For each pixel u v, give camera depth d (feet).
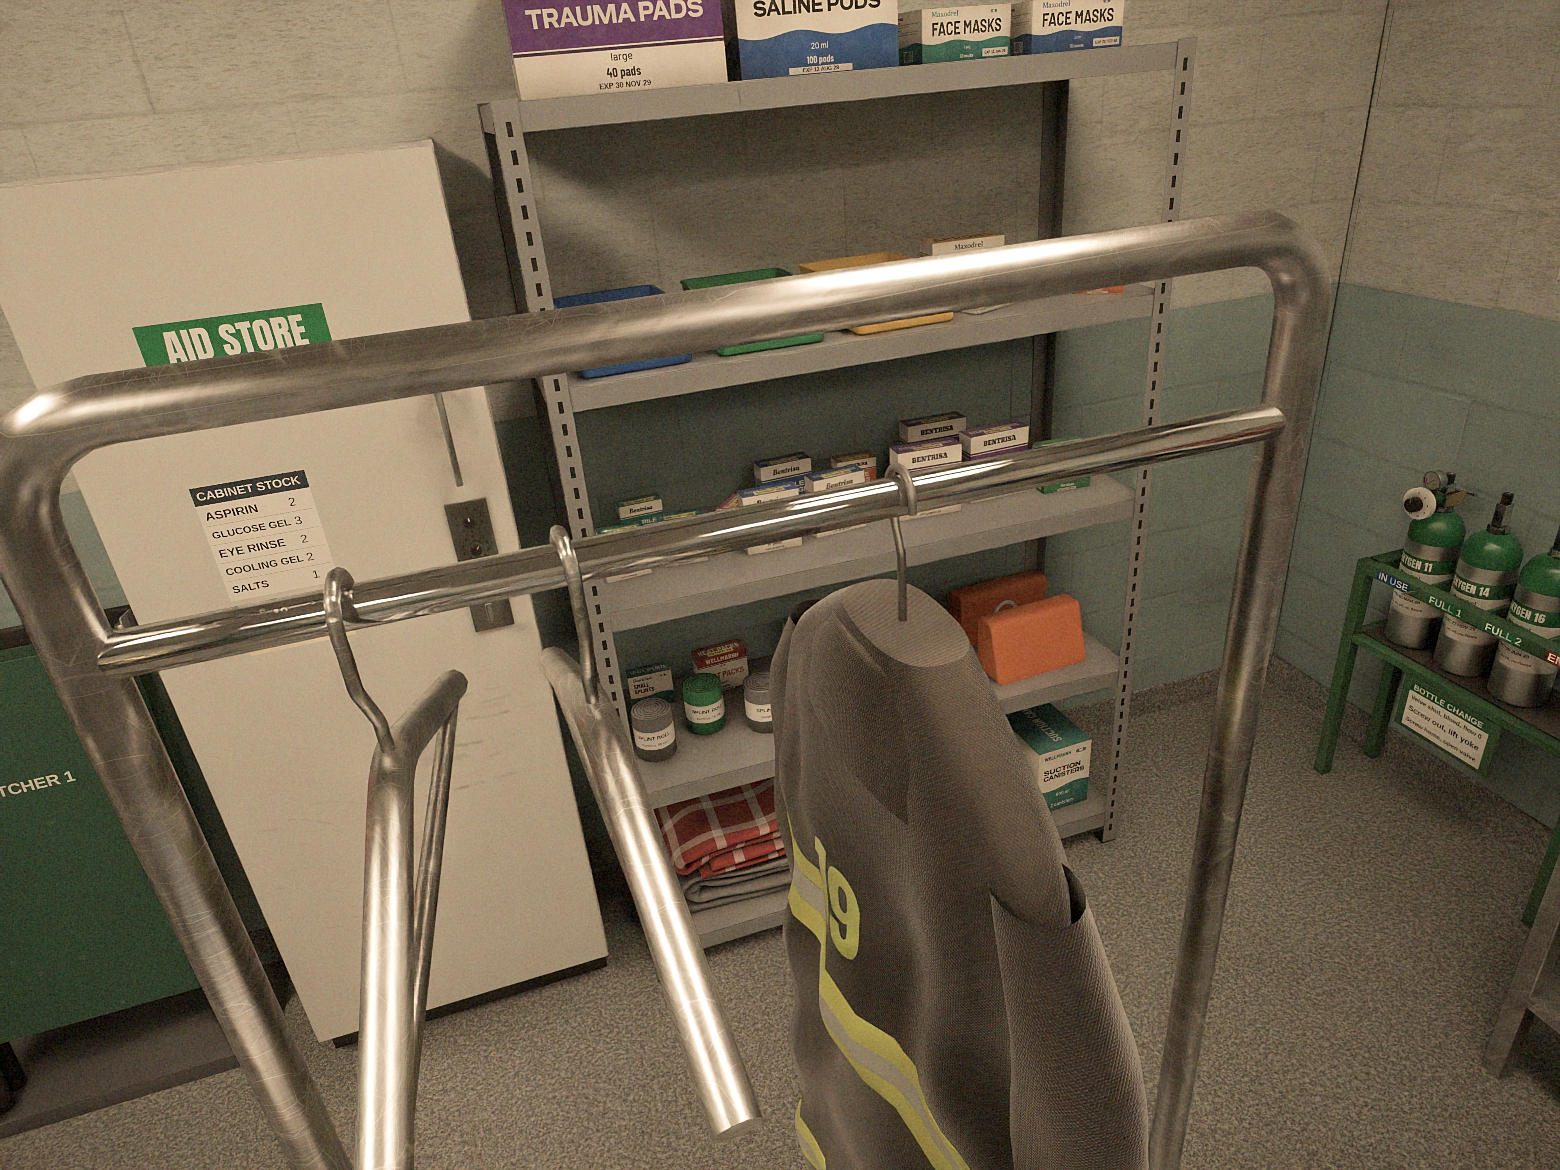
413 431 5.234
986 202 7.003
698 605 6.064
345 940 6.433
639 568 1.786
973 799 1.757
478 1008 7.197
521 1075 6.669
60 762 6.165
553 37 4.759
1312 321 2.000
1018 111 6.801
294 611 1.627
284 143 5.577
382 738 1.782
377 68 5.565
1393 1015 6.531
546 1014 7.100
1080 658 7.527
